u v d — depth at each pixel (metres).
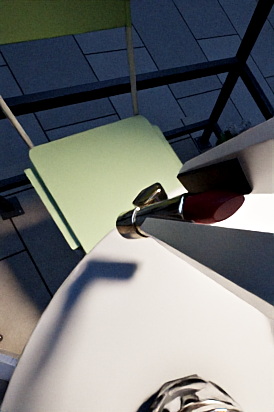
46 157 0.426
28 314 0.759
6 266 0.769
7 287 0.758
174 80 0.643
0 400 0.507
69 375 0.132
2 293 0.750
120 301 0.148
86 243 0.415
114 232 0.156
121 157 0.471
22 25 0.291
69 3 0.299
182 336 0.155
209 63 0.669
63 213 0.415
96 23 0.334
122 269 0.153
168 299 0.158
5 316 0.740
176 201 0.065
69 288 0.141
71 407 0.129
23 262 0.786
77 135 0.453
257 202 0.198
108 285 0.148
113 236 0.156
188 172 0.065
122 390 0.138
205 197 0.058
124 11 0.341
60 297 0.139
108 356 0.140
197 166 0.060
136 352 0.145
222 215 0.058
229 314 0.169
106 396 0.135
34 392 0.125
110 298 0.147
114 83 0.561
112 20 0.342
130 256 0.156
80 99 0.546
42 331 0.132
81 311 0.140
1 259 0.769
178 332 0.155
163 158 0.499
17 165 0.845
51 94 0.508
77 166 0.440
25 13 0.284
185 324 0.157
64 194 0.422
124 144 0.479
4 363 0.595
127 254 0.156
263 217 0.196
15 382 0.124
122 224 0.095
